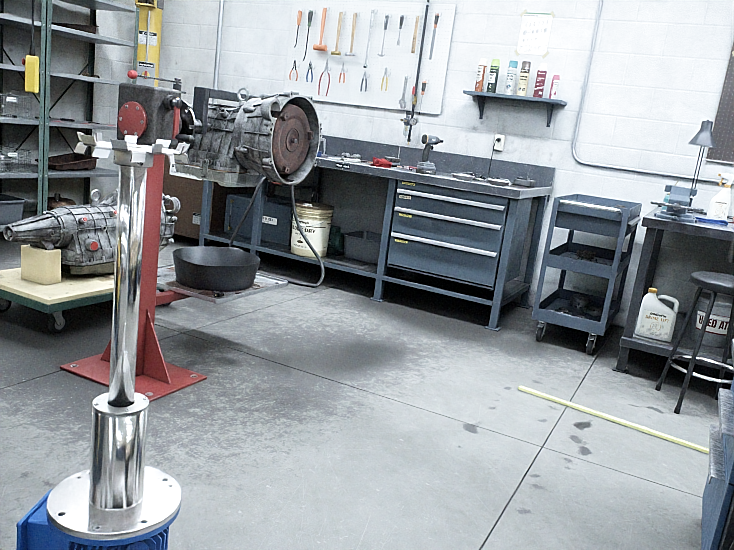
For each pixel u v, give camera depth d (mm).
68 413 2423
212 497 2020
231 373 2985
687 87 4335
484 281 4212
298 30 5522
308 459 2319
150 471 1434
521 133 4850
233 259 3334
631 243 4477
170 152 1170
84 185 5935
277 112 2768
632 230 4242
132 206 1185
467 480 2318
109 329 3339
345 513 2027
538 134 4797
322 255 4871
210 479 2116
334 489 2151
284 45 5629
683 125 4375
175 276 3169
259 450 2337
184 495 2011
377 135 5361
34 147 5469
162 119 2553
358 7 5257
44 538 1312
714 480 1949
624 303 4692
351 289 4789
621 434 2876
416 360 3473
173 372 2882
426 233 4343
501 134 4916
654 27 4373
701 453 2789
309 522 1958
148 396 2619
